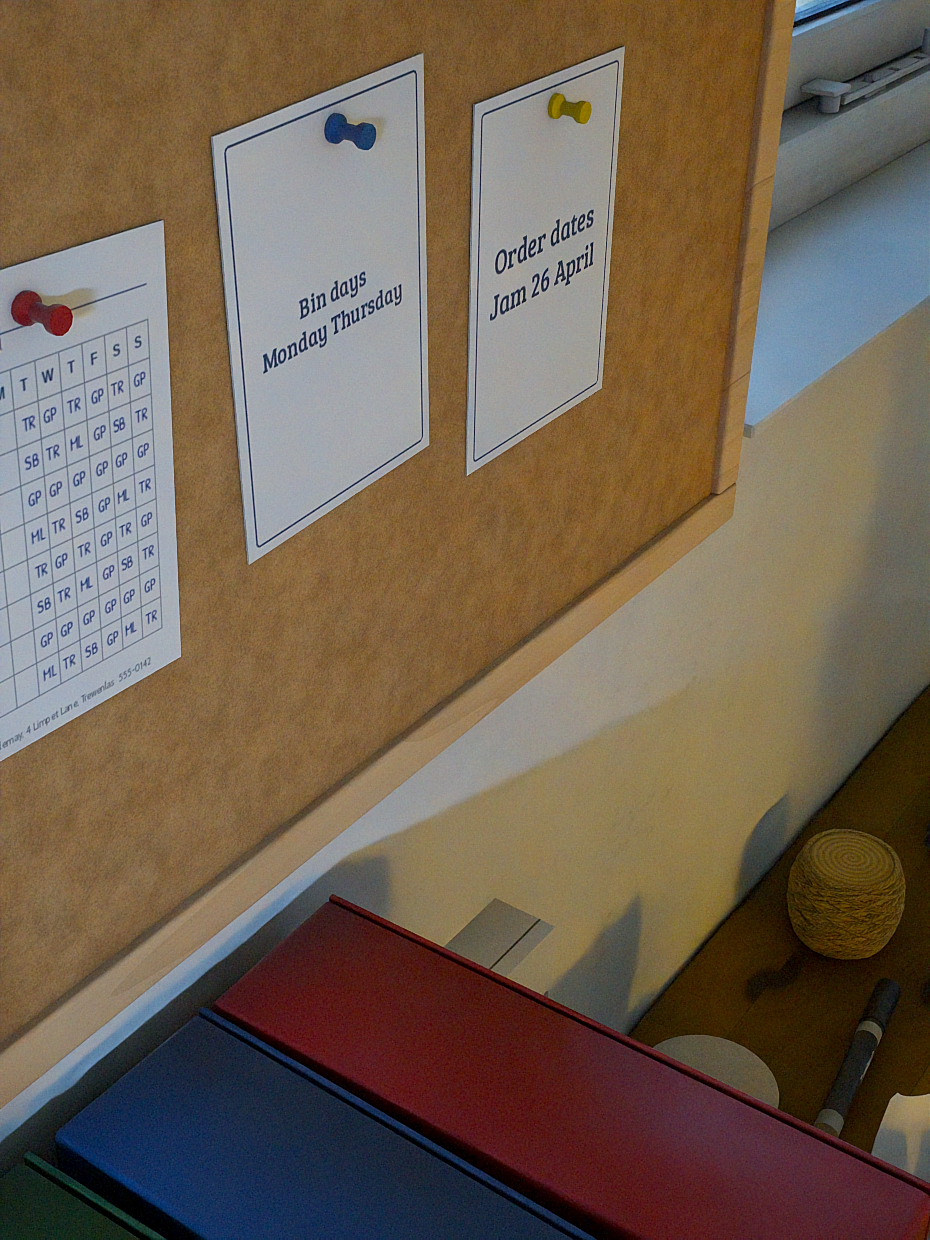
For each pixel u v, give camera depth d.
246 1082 0.617
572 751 0.906
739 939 1.192
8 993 0.555
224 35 0.497
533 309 0.691
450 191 0.618
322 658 0.646
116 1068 0.648
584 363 0.742
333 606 0.641
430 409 0.653
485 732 0.814
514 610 0.764
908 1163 0.904
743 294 0.849
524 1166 0.588
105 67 0.464
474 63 0.605
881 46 1.378
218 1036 0.635
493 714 0.815
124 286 0.494
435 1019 0.646
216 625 0.585
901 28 1.400
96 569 0.523
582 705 0.898
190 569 0.563
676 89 0.734
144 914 0.604
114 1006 0.598
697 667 1.018
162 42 0.478
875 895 1.146
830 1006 1.138
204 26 0.490
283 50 0.520
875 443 1.160
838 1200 0.579
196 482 0.551
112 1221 0.565
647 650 0.947
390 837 0.769
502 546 0.736
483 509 0.712
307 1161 0.587
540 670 0.794
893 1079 1.084
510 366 0.691
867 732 1.377
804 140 1.229
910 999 1.146
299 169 0.542
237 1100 0.609
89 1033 0.591
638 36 0.693
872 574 1.251
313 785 0.670
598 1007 1.063
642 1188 0.581
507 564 0.745
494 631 0.755
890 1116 0.879
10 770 0.522
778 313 1.090
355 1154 0.590
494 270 0.657
